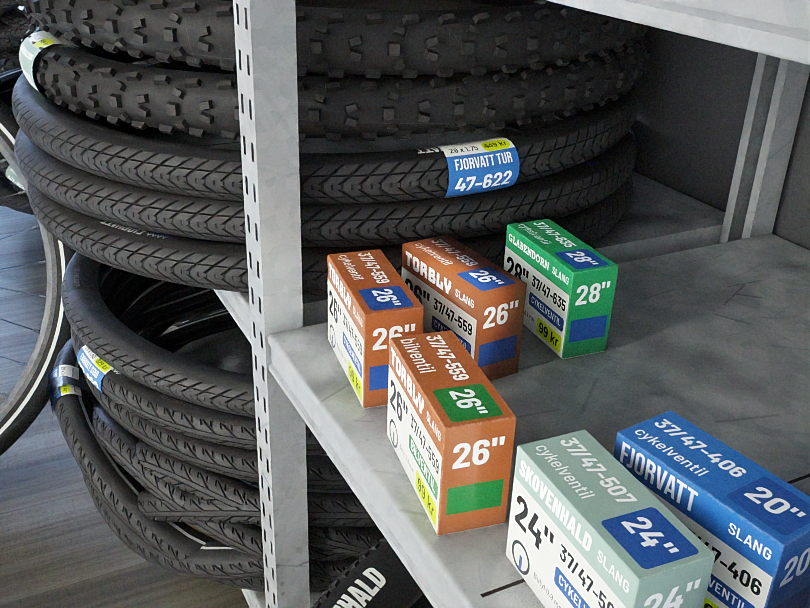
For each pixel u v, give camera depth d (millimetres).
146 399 927
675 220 1009
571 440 482
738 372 707
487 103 760
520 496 482
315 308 800
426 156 752
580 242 736
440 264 687
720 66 1020
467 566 503
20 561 1187
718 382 692
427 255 702
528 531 480
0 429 1269
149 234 817
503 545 519
